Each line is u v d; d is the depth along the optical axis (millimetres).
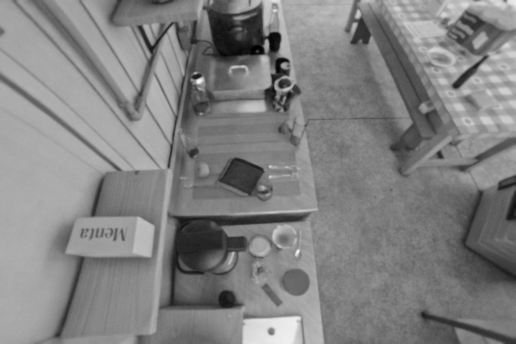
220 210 958
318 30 3000
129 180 519
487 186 1927
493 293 1553
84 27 482
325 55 2747
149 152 788
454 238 1729
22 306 338
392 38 2221
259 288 907
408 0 1993
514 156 2062
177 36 1122
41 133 377
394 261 1667
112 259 438
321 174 2014
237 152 1080
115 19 559
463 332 1278
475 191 1907
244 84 1137
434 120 1728
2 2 338
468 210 1830
